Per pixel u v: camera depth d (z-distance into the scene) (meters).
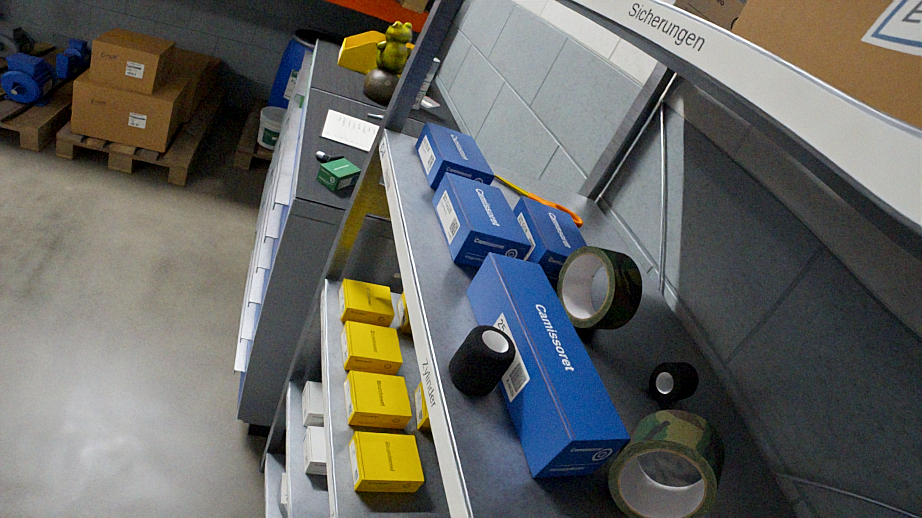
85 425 1.273
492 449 0.413
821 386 0.545
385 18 2.254
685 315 0.808
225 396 1.654
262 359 1.350
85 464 1.185
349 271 1.220
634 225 0.972
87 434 1.256
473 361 0.439
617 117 1.084
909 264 0.468
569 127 1.254
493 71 1.766
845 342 0.527
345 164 1.191
